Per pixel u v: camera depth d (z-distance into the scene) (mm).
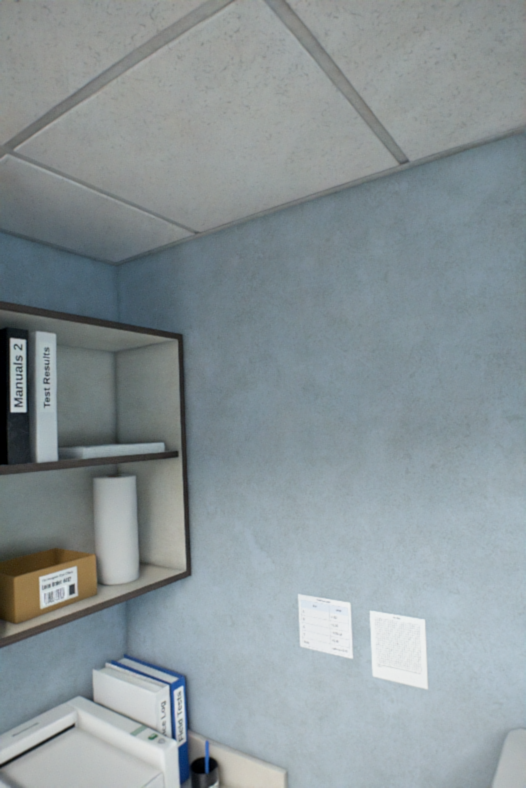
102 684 1365
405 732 1038
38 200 1150
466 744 966
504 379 956
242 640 1295
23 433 1037
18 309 1027
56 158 977
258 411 1289
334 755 1131
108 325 1222
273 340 1269
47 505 1351
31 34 657
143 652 1509
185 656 1409
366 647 1098
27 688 1266
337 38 697
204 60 731
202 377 1403
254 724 1264
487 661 952
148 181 1094
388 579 1075
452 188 1022
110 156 983
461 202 1011
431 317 1041
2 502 1247
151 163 1019
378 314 1110
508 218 958
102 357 1547
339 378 1160
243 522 1305
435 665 1009
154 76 760
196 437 1409
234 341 1342
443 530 1012
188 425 1428
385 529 1084
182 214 1275
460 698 977
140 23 653
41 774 1070
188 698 1398
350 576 1127
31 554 1219
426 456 1038
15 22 634
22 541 1282
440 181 1037
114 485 1291
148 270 1547
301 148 990
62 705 1288
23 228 1301
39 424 1069
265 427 1275
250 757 1255
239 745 1289
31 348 1086
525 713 907
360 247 1139
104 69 738
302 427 1212
